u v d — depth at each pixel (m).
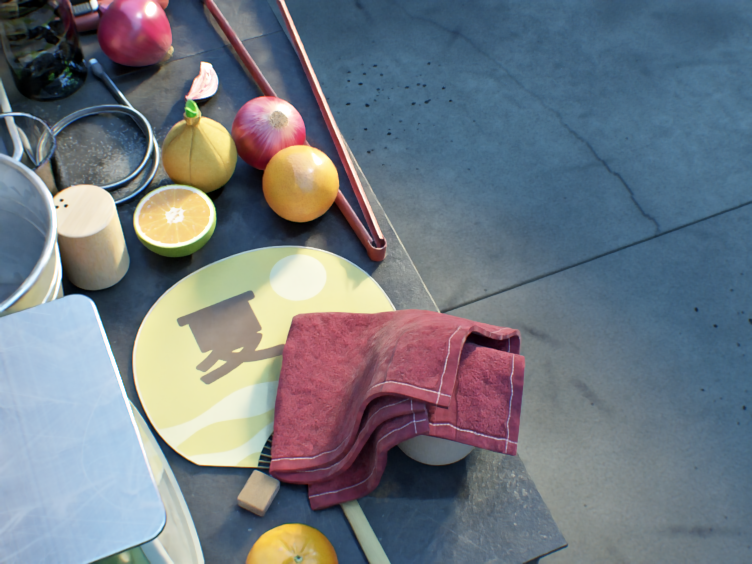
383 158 2.206
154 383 0.991
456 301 2.011
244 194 1.120
